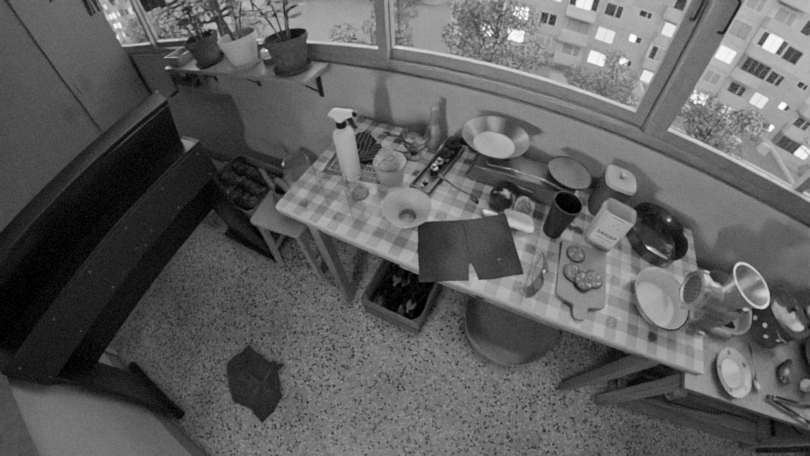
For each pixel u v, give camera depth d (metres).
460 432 1.168
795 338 0.591
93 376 0.844
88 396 0.775
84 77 1.368
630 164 0.830
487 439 1.143
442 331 1.455
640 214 0.879
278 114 1.455
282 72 1.011
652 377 1.103
